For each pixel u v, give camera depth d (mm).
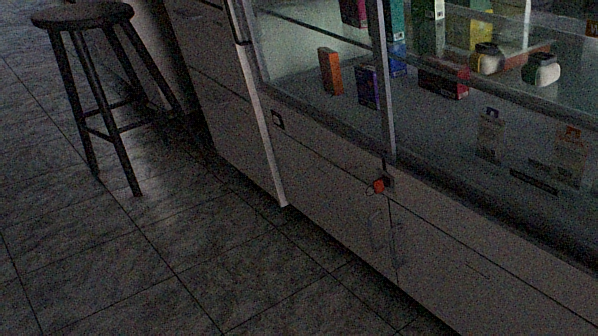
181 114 1854
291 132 1324
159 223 1657
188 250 1542
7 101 2490
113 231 1617
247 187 1851
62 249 1538
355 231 1312
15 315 1310
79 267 1470
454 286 1064
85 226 1637
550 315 866
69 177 1893
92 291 1388
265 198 1791
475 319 1063
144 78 2158
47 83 2703
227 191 1826
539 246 804
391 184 1061
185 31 1504
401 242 1150
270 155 1492
